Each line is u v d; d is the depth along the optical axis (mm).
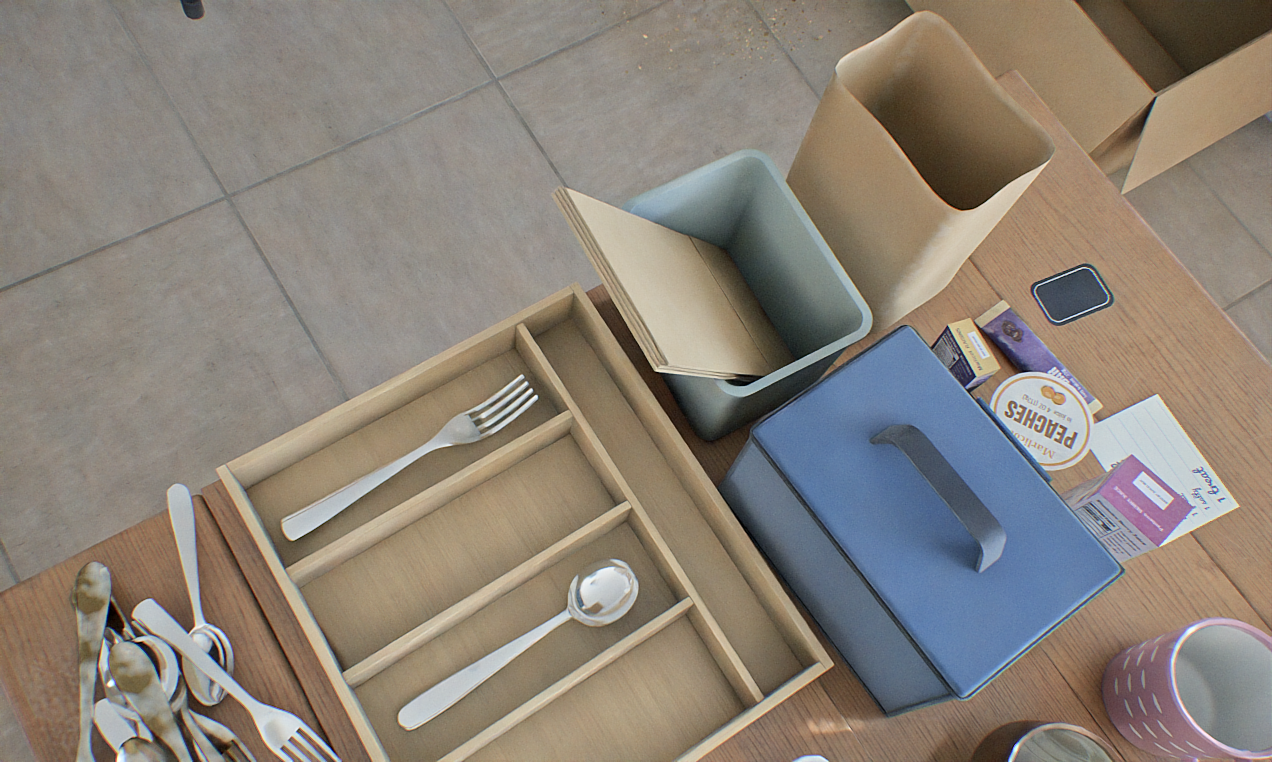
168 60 1802
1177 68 1994
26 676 763
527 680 787
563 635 800
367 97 1818
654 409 821
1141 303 952
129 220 1700
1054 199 980
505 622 799
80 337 1628
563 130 1836
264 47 1830
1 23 1793
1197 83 1640
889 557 701
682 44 1919
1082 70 1657
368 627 789
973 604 696
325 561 774
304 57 1831
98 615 757
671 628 810
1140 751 820
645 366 886
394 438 839
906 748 803
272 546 766
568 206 679
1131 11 2025
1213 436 915
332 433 815
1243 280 1861
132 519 1545
